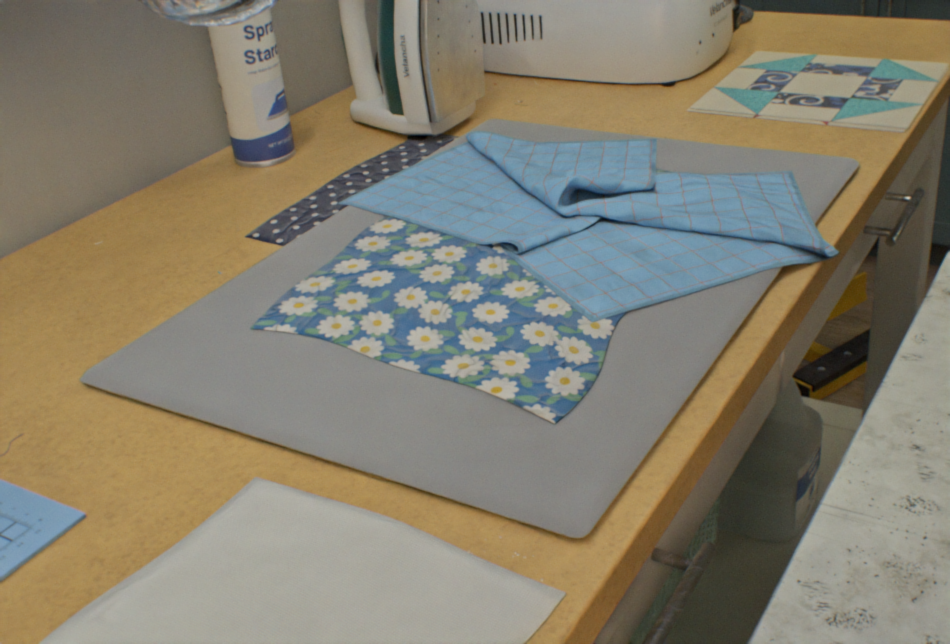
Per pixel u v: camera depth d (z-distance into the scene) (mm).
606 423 683
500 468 651
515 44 1364
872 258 2828
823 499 611
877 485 618
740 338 781
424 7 1118
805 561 569
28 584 611
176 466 700
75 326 884
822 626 529
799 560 570
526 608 560
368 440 688
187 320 853
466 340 785
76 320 893
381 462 667
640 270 857
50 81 1043
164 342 824
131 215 1086
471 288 857
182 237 1027
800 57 1354
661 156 1076
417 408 715
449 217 981
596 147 1111
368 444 684
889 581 552
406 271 894
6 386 808
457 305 834
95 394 787
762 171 1020
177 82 1180
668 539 763
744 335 784
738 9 1386
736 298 811
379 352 780
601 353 754
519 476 642
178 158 1201
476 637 546
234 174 1165
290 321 833
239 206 1083
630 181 971
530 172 1015
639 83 1327
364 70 1246
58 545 639
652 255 878
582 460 651
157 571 609
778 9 2588
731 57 1390
